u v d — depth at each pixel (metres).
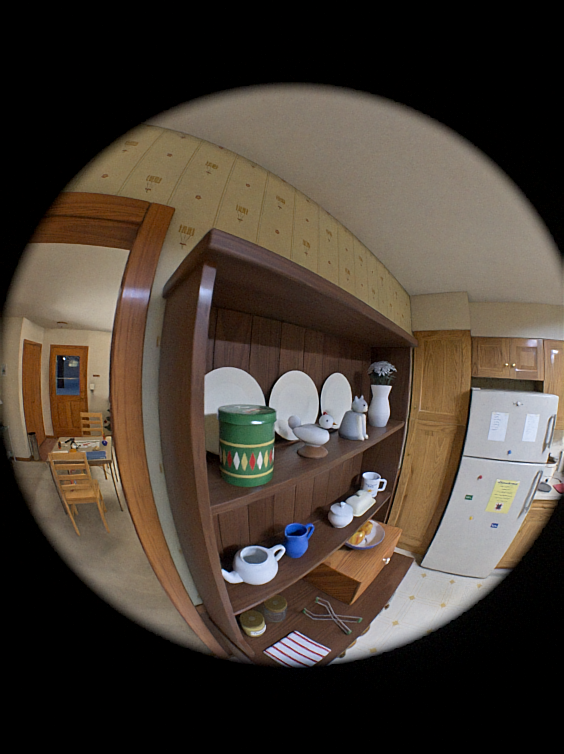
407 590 0.936
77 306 1.695
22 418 1.451
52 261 0.669
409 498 1.510
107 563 0.829
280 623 0.396
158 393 0.379
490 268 0.818
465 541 0.951
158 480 0.370
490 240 0.591
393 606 0.803
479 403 1.097
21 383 1.505
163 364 0.334
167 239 0.354
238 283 0.304
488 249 0.664
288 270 0.277
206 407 0.415
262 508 0.536
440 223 0.642
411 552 1.411
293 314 0.483
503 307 1.171
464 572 0.833
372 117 0.233
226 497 0.272
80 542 0.859
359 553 0.631
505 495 0.825
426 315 1.495
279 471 0.378
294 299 0.376
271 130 0.328
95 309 1.957
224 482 0.316
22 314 1.277
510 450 0.876
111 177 0.206
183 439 0.248
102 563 0.794
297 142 0.380
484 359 1.356
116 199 0.233
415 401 1.571
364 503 0.708
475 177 0.301
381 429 0.704
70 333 2.934
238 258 0.226
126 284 0.301
